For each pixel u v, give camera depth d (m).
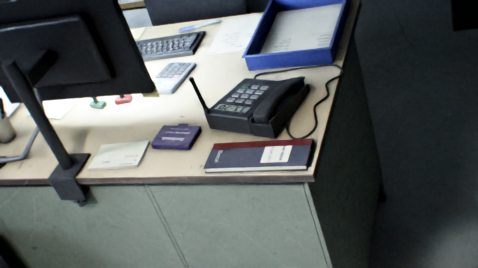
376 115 2.576
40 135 1.715
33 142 1.617
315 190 1.368
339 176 1.579
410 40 2.959
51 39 1.439
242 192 1.397
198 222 1.514
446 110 2.470
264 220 1.436
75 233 1.708
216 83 1.658
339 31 1.644
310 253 1.463
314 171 1.263
